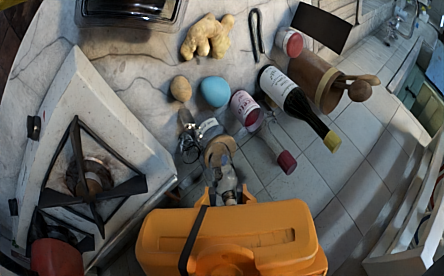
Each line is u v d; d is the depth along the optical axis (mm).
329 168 447
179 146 448
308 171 465
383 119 437
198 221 167
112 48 214
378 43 572
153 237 153
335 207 401
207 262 135
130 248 544
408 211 315
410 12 610
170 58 297
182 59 313
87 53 185
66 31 134
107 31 190
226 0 278
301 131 521
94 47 189
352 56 583
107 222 327
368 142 431
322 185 436
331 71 383
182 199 558
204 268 139
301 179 463
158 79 309
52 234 218
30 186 144
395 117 421
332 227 385
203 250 137
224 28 294
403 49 510
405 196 323
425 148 340
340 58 597
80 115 182
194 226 160
